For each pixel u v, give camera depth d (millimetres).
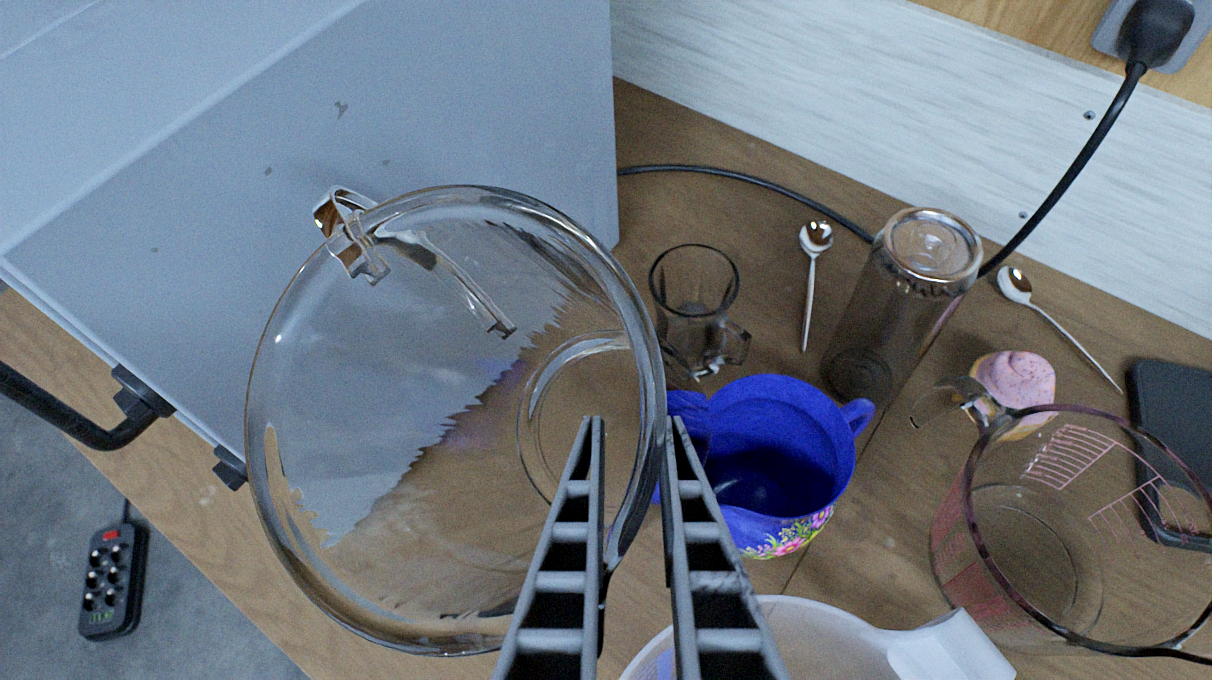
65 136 246
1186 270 546
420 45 324
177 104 252
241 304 311
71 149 242
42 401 385
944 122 583
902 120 606
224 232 286
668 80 738
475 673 459
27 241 224
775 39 624
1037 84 514
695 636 119
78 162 238
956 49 532
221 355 316
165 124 246
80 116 251
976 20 519
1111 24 423
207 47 270
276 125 281
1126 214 544
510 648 117
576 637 119
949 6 523
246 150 276
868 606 473
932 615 468
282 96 277
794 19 598
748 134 722
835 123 651
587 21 424
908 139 616
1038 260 624
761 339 589
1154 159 501
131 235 253
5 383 362
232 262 296
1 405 1622
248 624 1340
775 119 690
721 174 686
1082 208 563
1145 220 537
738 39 647
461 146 385
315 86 288
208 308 298
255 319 323
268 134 280
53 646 1326
